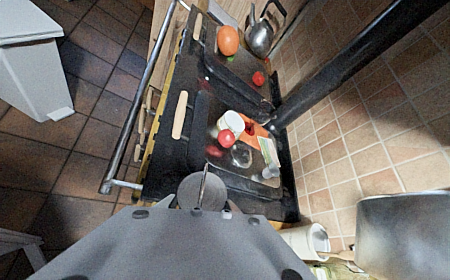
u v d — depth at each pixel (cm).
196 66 65.4
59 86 89.2
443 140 40.9
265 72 95.4
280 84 105.5
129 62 145.0
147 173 40.2
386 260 14.0
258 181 58.1
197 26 65.7
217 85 70.2
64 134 100.3
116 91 129.3
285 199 74.4
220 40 63.7
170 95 52.4
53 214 86.6
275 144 74.8
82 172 99.8
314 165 70.4
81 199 95.5
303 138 79.0
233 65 74.2
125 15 159.2
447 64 43.4
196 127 49.3
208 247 5.1
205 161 46.2
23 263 75.7
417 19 44.0
